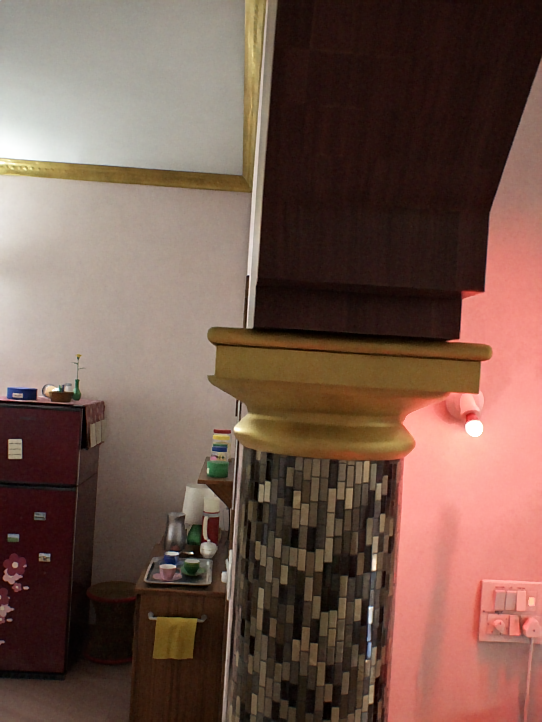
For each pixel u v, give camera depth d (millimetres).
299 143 732
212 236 4601
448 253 785
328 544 991
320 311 859
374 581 1017
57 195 4555
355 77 683
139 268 4580
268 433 1010
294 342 891
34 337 4550
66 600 3905
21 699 3679
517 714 1645
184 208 4593
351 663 1001
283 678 999
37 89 3277
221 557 3689
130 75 3050
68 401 4099
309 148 736
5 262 4541
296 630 995
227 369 899
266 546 1020
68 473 3904
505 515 1643
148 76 3049
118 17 2537
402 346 896
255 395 996
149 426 4585
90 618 4570
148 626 3116
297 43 661
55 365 4557
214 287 4603
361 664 1008
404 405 989
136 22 2567
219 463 3215
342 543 993
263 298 856
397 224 782
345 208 780
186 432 4596
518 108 703
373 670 1023
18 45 2819
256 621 1027
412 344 898
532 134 1644
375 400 951
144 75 3041
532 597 1634
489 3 633
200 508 3954
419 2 634
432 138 727
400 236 783
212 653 3129
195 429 4598
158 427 4588
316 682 990
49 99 3396
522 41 657
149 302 4583
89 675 4009
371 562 1012
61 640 3904
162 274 4587
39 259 4551
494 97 696
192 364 4597
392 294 860
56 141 4058
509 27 648
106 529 4573
